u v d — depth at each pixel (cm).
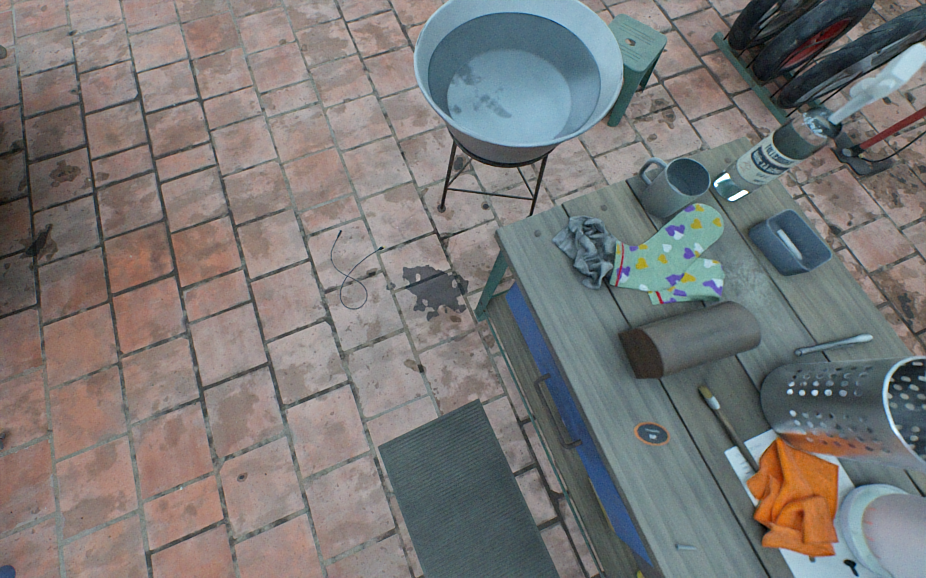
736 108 164.7
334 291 139.0
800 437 51.7
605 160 156.4
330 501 118.4
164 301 137.4
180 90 165.8
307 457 122.2
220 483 119.9
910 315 137.4
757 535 52.0
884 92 41.2
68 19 178.2
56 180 152.1
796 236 63.5
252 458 121.9
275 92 165.8
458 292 139.0
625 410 56.8
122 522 116.4
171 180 152.6
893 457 41.7
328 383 129.1
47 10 179.6
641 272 63.0
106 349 132.1
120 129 159.6
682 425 56.3
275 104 163.9
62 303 137.0
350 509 117.8
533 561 113.4
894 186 153.4
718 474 54.3
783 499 52.0
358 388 128.7
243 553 114.1
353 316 136.2
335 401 127.3
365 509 117.8
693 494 53.5
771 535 50.8
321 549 114.5
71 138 158.2
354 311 136.7
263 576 112.4
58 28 176.5
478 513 117.2
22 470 120.5
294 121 161.3
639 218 66.5
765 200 67.7
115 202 149.3
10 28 176.0
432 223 147.6
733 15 181.1
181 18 178.6
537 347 70.7
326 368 130.6
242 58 171.5
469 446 123.1
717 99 166.1
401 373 130.2
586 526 99.3
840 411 45.4
